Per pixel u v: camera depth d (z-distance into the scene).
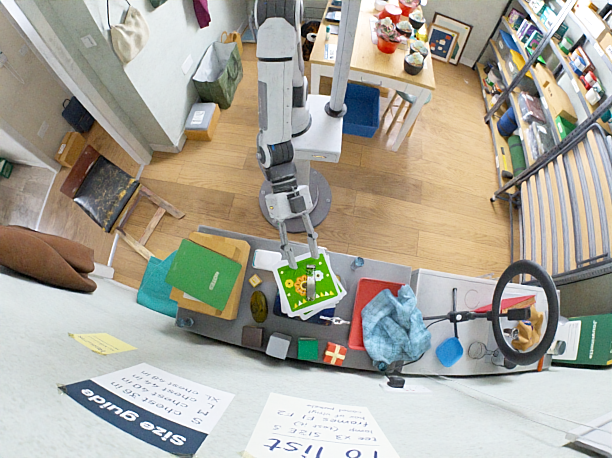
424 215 1.863
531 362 0.411
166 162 1.991
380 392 0.642
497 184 1.942
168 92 1.628
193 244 0.822
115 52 0.999
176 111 1.808
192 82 1.896
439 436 0.338
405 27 1.298
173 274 0.795
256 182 1.933
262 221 1.853
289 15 0.452
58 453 0.102
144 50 1.218
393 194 1.907
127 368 0.395
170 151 1.997
